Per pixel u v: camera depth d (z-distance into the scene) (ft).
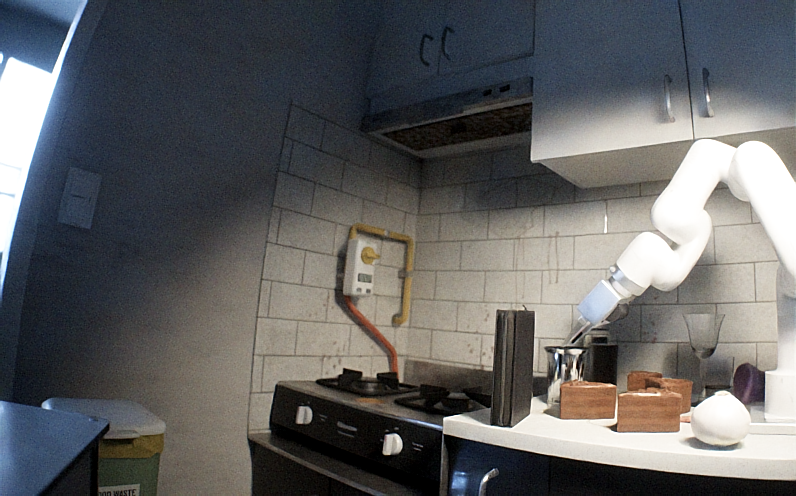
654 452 2.000
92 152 2.786
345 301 4.500
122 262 2.900
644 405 2.392
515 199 5.082
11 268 2.218
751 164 2.410
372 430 3.105
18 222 2.292
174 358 3.122
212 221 3.575
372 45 5.402
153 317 3.039
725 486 1.844
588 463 2.197
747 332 3.576
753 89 3.069
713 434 1.925
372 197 5.145
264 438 3.466
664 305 3.999
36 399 2.216
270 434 3.610
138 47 3.117
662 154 3.660
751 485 1.789
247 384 3.617
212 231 3.564
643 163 3.892
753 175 2.391
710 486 1.877
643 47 3.598
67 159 2.628
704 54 3.322
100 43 2.857
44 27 6.516
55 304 2.448
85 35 2.738
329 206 4.626
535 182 5.012
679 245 2.931
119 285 2.856
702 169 2.805
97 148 2.820
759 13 3.169
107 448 1.862
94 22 2.795
